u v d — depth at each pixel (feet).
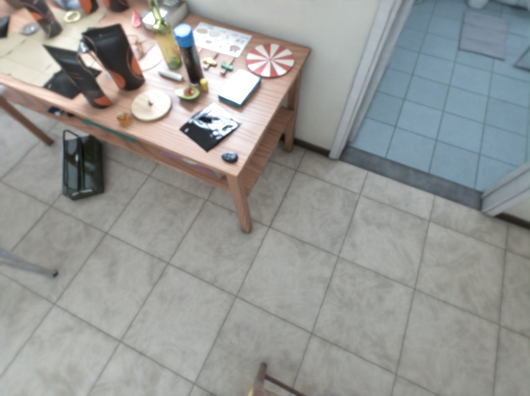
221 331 4.792
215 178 4.522
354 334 4.766
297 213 5.742
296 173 6.159
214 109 3.690
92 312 4.930
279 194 5.934
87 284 5.139
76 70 3.213
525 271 5.218
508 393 4.396
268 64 4.031
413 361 4.590
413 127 6.708
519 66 7.548
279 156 6.356
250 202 5.854
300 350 4.664
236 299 5.017
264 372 3.847
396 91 7.223
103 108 3.701
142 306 4.975
